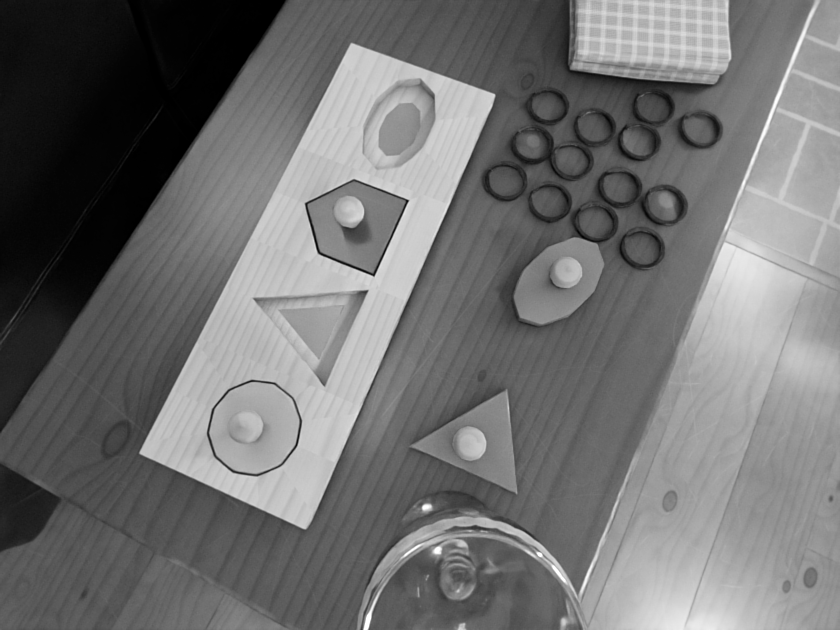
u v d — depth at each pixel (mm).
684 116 404
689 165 397
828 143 1236
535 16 428
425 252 369
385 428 355
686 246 382
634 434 353
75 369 366
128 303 377
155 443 342
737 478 1069
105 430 357
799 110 1256
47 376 365
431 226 374
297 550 338
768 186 1213
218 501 346
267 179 397
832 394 1105
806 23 424
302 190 381
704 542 1043
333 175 383
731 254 1177
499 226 387
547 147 401
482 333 369
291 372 351
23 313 702
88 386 364
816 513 1053
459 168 384
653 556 1038
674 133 403
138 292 378
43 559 1047
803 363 1121
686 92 411
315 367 360
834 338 1132
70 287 775
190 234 388
